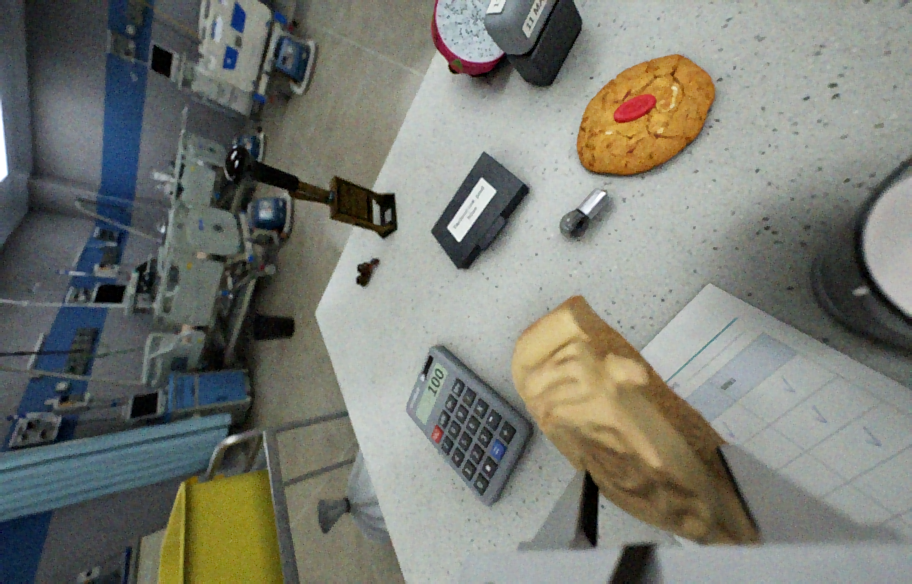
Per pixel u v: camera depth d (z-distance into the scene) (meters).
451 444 0.308
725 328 0.183
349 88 2.473
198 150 4.148
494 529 0.282
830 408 0.152
